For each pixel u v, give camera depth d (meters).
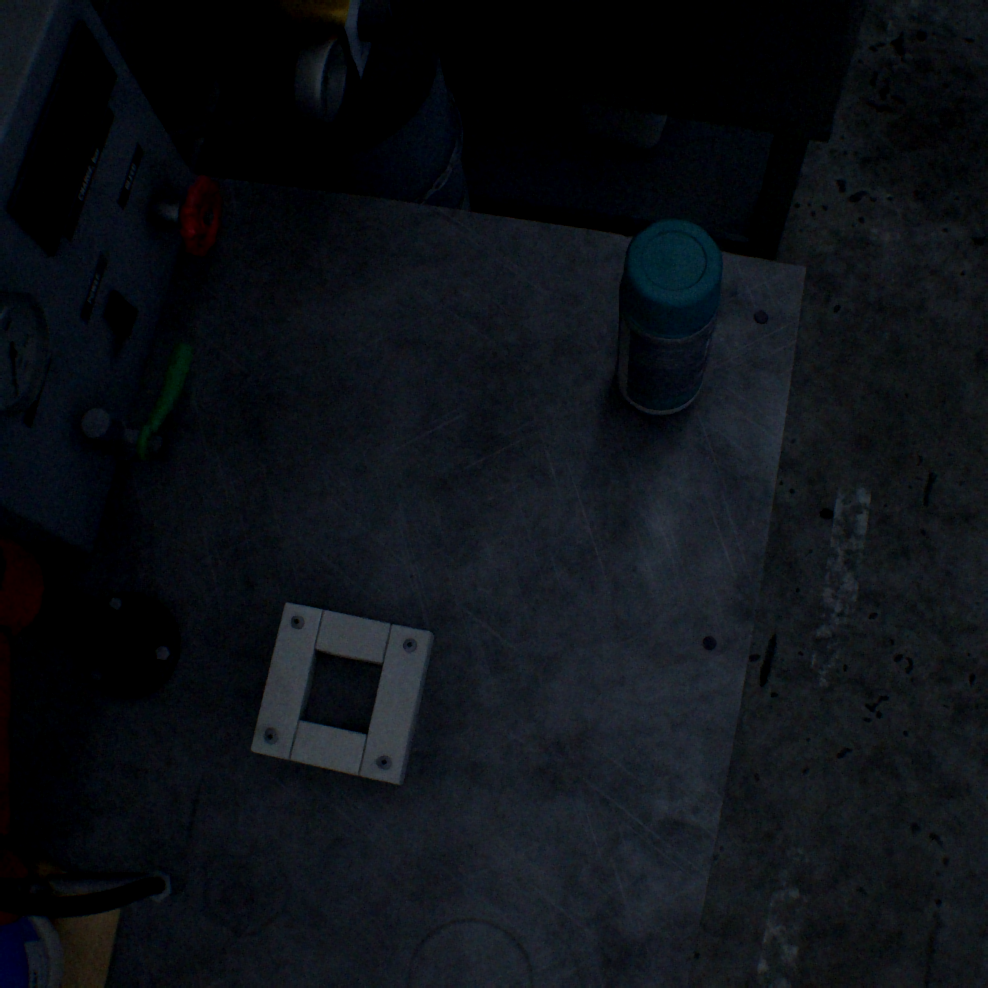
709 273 0.758
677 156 1.797
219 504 0.955
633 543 0.923
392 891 0.871
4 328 0.730
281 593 0.933
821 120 1.392
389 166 1.161
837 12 1.195
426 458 0.951
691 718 0.887
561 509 0.933
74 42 0.759
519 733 0.894
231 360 0.984
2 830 0.651
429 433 0.956
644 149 1.803
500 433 0.952
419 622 0.920
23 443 0.812
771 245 1.758
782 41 1.264
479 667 0.908
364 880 0.875
